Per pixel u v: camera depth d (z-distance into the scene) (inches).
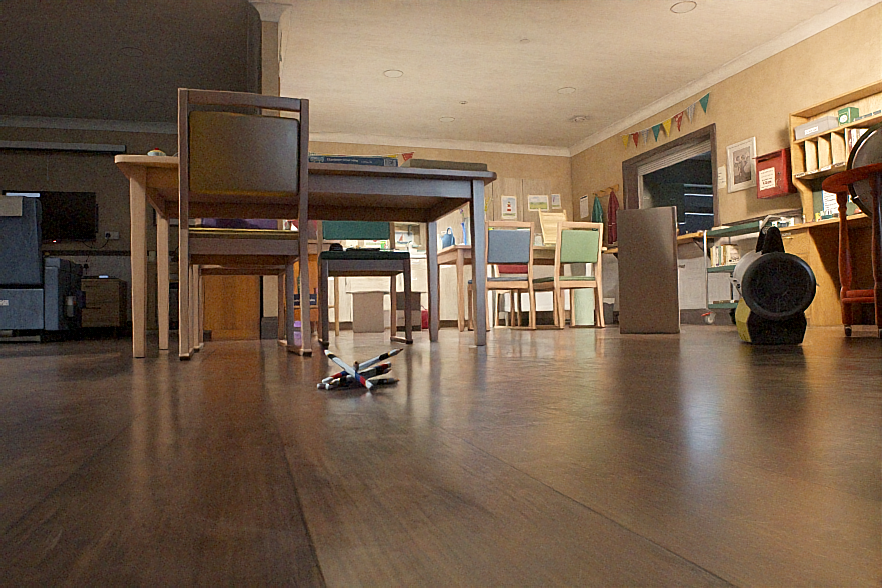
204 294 176.73
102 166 280.36
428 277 130.86
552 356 74.35
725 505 15.55
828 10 186.68
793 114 195.02
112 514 15.82
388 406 35.03
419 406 34.78
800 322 84.35
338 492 17.71
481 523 14.78
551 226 227.41
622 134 301.98
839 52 187.62
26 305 175.90
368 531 14.38
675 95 260.97
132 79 232.69
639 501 16.15
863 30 179.50
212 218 124.86
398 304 244.37
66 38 196.26
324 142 310.54
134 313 88.68
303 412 33.34
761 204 219.67
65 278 185.97
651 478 18.38
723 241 238.19
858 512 14.54
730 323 234.19
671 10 187.95
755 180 221.01
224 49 209.82
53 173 274.25
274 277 181.08
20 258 174.40
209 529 14.64
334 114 281.34
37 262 176.16
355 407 34.89
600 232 212.33
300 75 234.87
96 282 260.92
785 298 83.42
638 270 148.34
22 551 13.15
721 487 17.17
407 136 318.62
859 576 11.01
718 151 239.75
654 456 21.21
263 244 87.34
